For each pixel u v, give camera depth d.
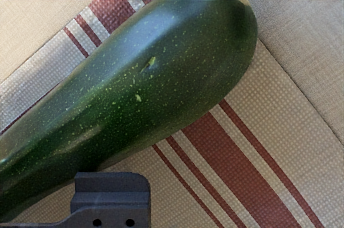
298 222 0.286
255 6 0.257
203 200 0.297
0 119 0.315
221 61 0.222
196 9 0.219
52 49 0.291
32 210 0.331
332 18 0.249
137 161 0.300
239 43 0.223
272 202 0.286
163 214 0.307
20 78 0.302
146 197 0.221
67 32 0.285
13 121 0.313
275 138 0.274
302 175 0.276
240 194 0.290
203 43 0.218
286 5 0.253
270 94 0.267
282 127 0.271
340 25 0.250
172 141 0.290
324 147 0.268
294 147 0.272
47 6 0.286
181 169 0.294
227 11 0.220
